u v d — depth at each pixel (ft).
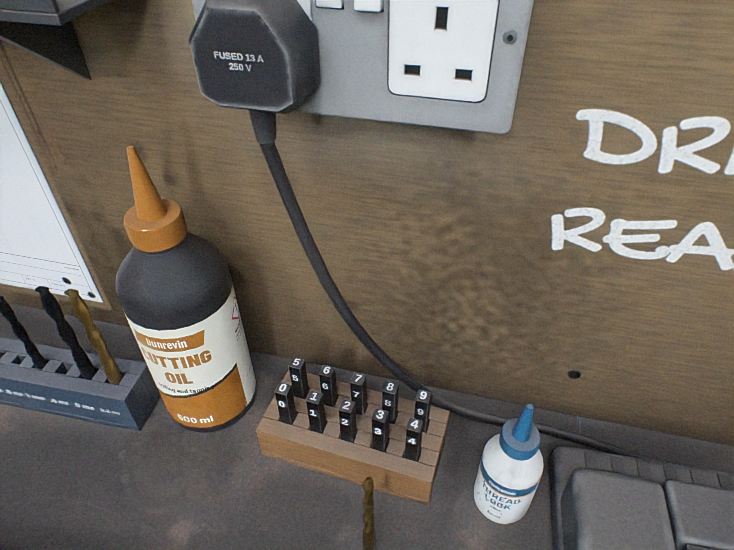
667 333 1.180
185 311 1.118
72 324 1.693
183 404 1.316
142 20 1.005
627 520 0.998
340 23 0.767
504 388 1.433
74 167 1.294
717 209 0.970
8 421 1.440
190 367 1.223
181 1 0.963
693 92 0.855
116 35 1.039
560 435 1.352
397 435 1.271
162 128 1.155
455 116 0.815
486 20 0.717
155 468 1.336
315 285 1.354
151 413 1.453
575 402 1.400
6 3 0.771
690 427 1.355
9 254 1.581
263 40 0.710
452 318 1.311
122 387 1.348
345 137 1.060
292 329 1.491
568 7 0.821
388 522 1.235
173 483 1.307
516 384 1.411
